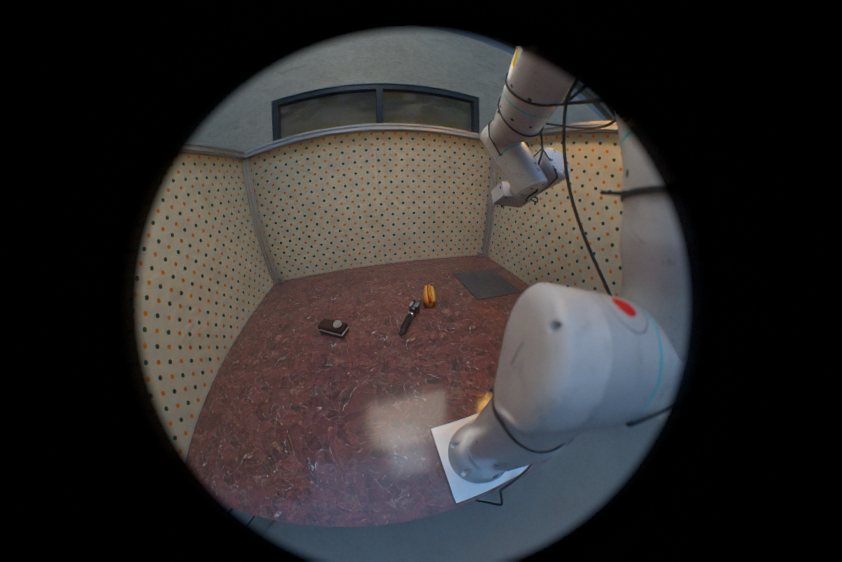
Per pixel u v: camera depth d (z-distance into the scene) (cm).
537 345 9.4
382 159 86.1
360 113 83.4
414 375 53.0
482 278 104.8
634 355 5.5
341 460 31.3
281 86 44.6
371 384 50.2
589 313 7.5
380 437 37.1
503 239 114.5
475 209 117.2
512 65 9.7
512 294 90.2
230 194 55.6
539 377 8.2
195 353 36.1
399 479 28.5
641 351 5.4
